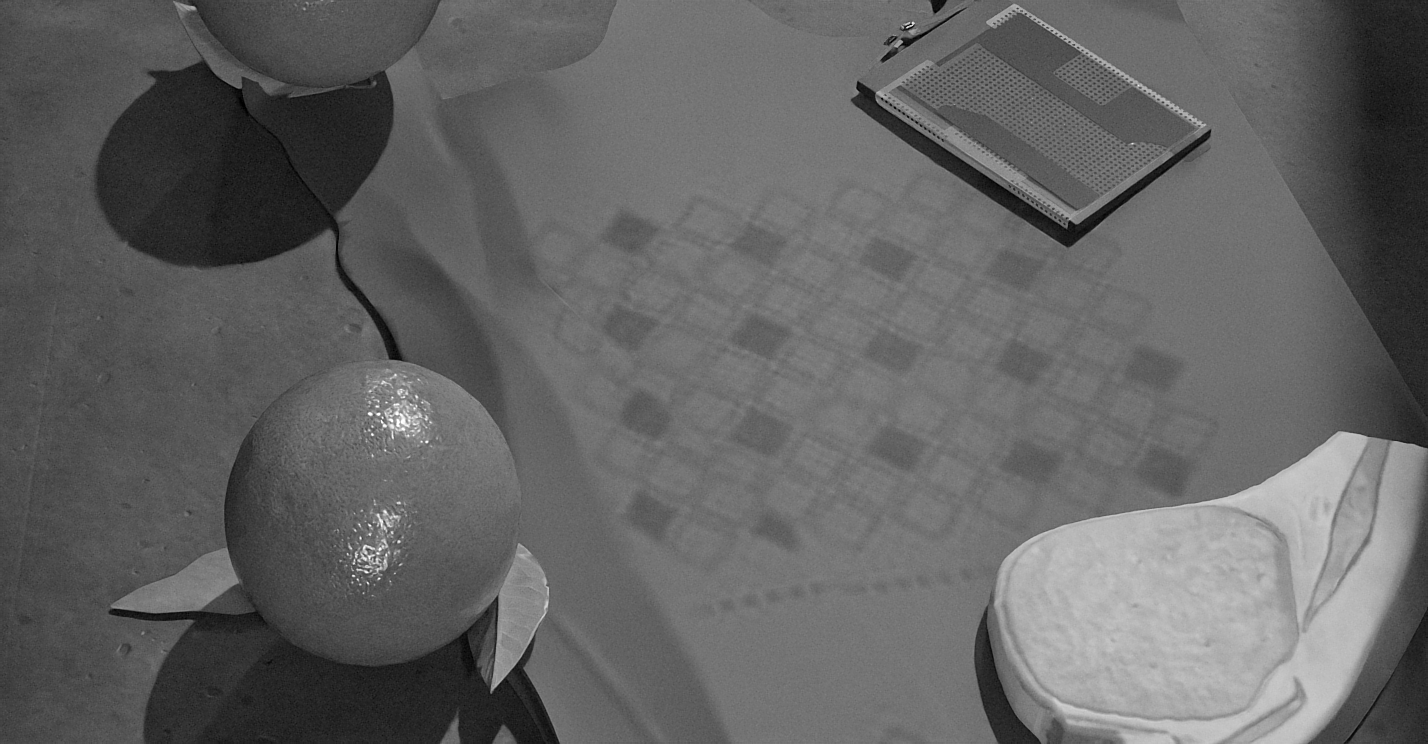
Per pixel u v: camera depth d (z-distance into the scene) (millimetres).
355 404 994
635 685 1021
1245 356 1118
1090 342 1120
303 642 1007
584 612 1036
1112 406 1104
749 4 1209
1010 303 1129
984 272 1137
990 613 1034
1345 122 1207
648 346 1100
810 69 1193
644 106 1169
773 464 1073
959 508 1073
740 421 1082
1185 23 1212
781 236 1136
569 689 1021
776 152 1162
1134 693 1013
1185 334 1123
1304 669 1025
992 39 1199
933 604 1048
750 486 1066
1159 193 1160
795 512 1062
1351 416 1104
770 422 1083
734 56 1191
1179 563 1040
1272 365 1116
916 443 1087
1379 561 1048
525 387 1088
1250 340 1122
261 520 993
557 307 1109
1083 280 1136
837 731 1015
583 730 1014
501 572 1012
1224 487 1086
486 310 1110
